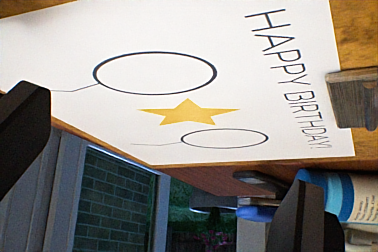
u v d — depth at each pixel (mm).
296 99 285
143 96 296
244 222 1297
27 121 104
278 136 365
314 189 103
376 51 219
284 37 211
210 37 215
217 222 3230
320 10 187
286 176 545
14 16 207
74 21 208
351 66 237
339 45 216
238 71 250
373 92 242
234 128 352
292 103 292
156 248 2716
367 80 237
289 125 336
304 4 184
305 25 200
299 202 98
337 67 238
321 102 288
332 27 200
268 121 330
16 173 109
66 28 215
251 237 1272
